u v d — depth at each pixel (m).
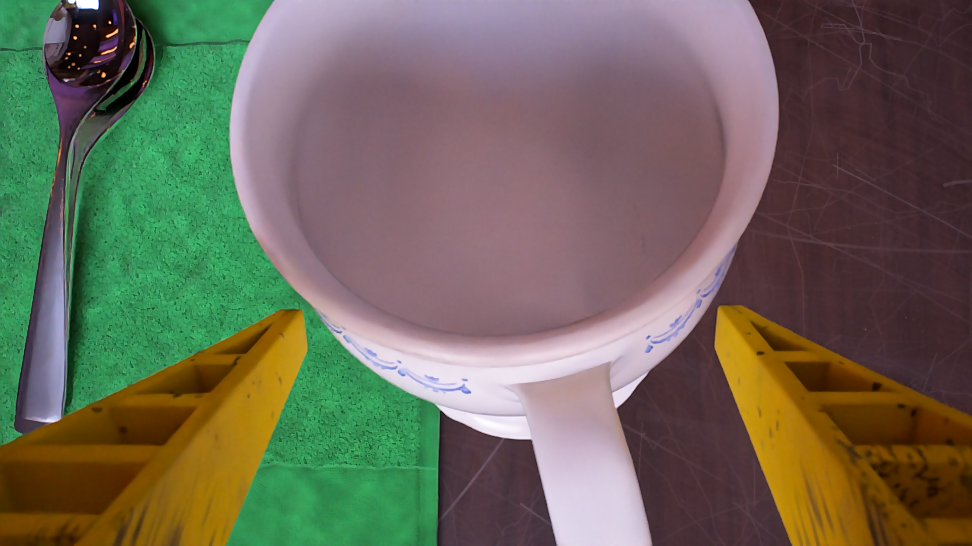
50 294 0.323
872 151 0.321
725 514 0.309
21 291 0.340
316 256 0.129
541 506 0.315
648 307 0.114
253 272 0.332
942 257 0.314
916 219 0.316
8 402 0.334
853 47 0.327
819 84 0.326
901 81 0.323
